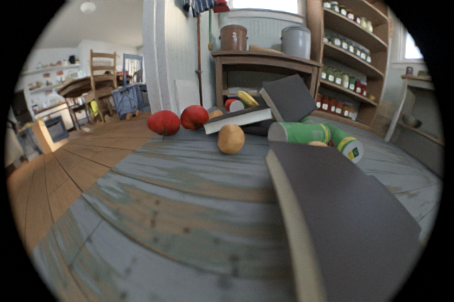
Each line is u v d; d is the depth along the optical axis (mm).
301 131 192
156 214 107
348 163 93
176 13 221
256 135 315
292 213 72
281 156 109
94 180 138
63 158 208
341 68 644
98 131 548
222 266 68
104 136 399
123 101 922
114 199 114
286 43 549
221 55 634
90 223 72
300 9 422
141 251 69
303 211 54
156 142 283
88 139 400
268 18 583
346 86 595
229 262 71
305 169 89
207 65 672
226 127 197
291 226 67
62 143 391
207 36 552
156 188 142
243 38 589
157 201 123
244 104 391
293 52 552
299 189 69
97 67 621
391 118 410
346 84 586
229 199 131
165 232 91
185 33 327
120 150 248
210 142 273
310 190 67
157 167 185
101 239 63
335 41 393
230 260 72
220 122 276
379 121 528
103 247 57
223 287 53
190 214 112
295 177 81
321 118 773
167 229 94
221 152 230
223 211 117
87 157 215
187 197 133
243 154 223
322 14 289
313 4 291
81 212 78
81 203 89
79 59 1021
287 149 122
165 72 311
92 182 133
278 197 96
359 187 60
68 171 146
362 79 589
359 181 66
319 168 89
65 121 1153
